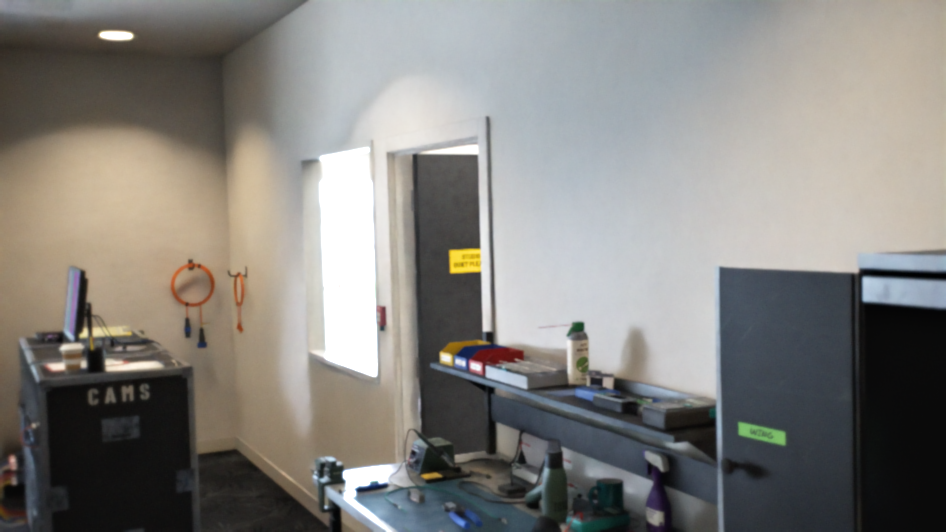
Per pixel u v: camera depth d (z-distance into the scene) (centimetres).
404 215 474.9
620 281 307.0
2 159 702.6
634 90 295.8
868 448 166.6
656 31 285.2
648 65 289.2
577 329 308.2
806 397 174.5
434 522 294.6
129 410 434.6
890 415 168.6
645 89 291.0
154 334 751.8
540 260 349.8
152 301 750.3
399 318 475.3
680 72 276.5
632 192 299.2
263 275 687.9
